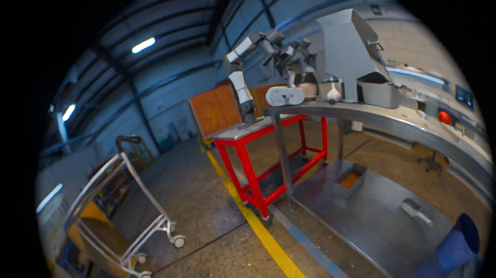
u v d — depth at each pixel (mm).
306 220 922
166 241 1059
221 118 3145
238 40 3404
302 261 699
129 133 5893
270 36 301
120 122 4974
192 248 945
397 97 264
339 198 742
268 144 2344
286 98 411
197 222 1184
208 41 4816
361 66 228
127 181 5006
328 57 299
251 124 707
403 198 553
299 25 1484
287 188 868
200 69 6590
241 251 851
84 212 374
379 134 1659
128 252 679
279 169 1558
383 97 244
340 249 678
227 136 632
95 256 398
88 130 2853
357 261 579
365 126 1800
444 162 691
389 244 416
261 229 962
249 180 719
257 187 763
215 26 3370
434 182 637
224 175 1803
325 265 635
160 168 3882
